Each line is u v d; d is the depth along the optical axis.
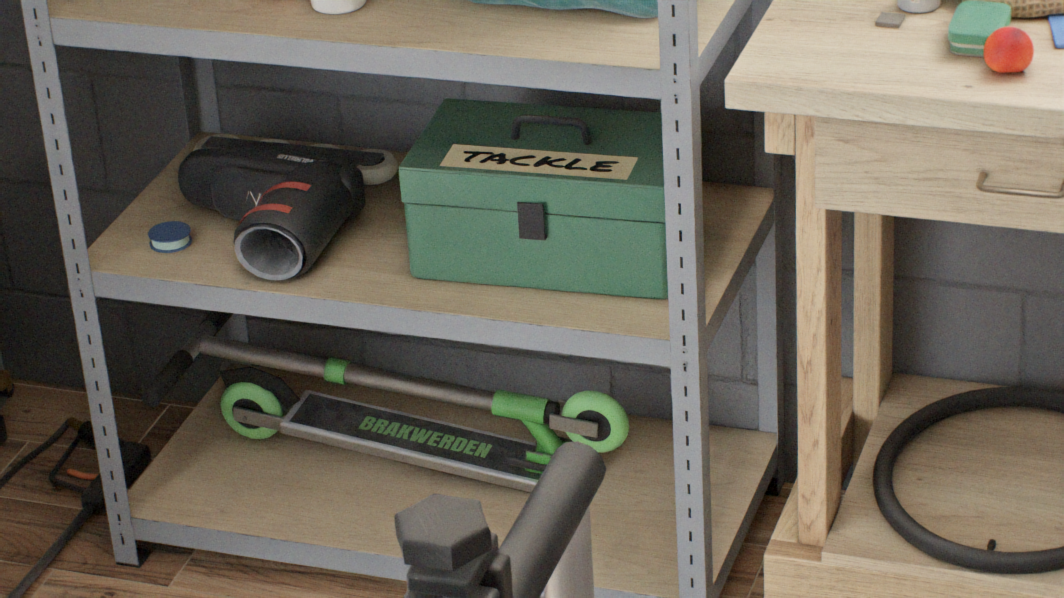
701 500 3.480
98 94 4.020
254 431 3.976
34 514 4.017
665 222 3.396
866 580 3.433
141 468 4.087
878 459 3.565
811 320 3.305
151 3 3.450
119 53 3.969
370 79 3.847
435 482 3.862
